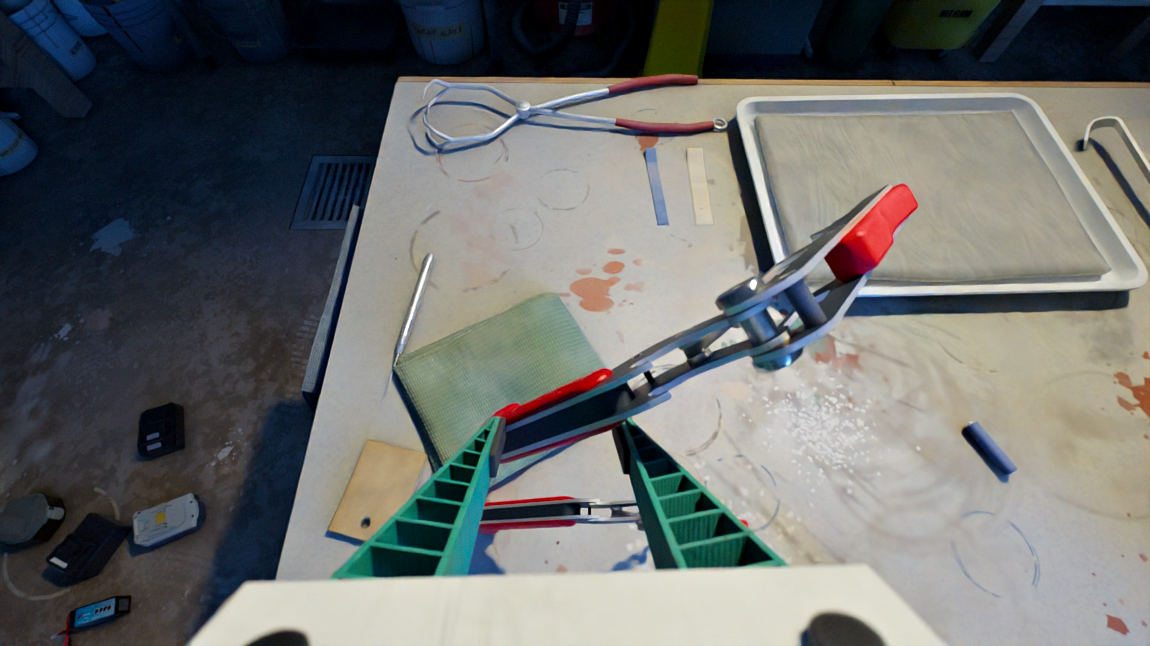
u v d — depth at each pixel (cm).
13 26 145.3
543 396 16.9
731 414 41.3
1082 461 39.8
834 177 51.4
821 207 49.6
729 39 165.2
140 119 166.7
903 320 45.4
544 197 51.7
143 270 139.7
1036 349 44.2
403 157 54.1
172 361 127.3
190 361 127.4
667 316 45.4
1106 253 48.0
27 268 139.7
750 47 167.7
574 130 56.1
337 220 157.6
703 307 45.9
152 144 161.6
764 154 53.3
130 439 118.2
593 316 45.4
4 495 112.3
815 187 50.7
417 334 44.4
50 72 155.7
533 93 58.8
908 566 36.2
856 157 52.7
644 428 40.7
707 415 41.2
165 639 100.1
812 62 182.6
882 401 41.9
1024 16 168.5
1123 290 44.9
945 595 35.4
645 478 12.7
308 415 121.2
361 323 44.9
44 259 141.1
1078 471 39.4
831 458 39.7
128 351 128.5
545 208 51.0
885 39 189.0
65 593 103.6
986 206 49.8
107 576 105.1
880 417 41.3
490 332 43.3
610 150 54.7
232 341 130.0
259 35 171.5
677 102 58.3
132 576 105.1
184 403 122.3
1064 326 45.3
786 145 53.4
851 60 178.4
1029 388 42.5
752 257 48.4
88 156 159.0
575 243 49.0
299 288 137.4
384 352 43.6
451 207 51.0
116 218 147.9
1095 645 34.1
